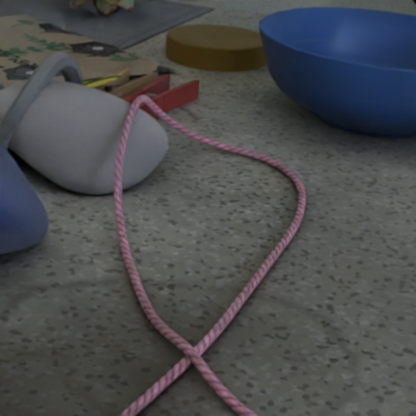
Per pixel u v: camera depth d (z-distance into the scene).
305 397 0.291
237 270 0.362
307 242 0.387
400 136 0.506
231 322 0.328
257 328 0.325
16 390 0.283
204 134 0.491
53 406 0.277
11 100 0.415
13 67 0.564
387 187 0.445
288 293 0.349
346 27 0.573
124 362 0.301
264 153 0.473
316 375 0.302
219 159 0.462
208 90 0.558
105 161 0.411
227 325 0.326
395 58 0.572
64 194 0.413
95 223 0.390
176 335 0.306
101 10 0.692
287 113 0.531
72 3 0.683
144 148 0.415
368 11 0.573
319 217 0.410
